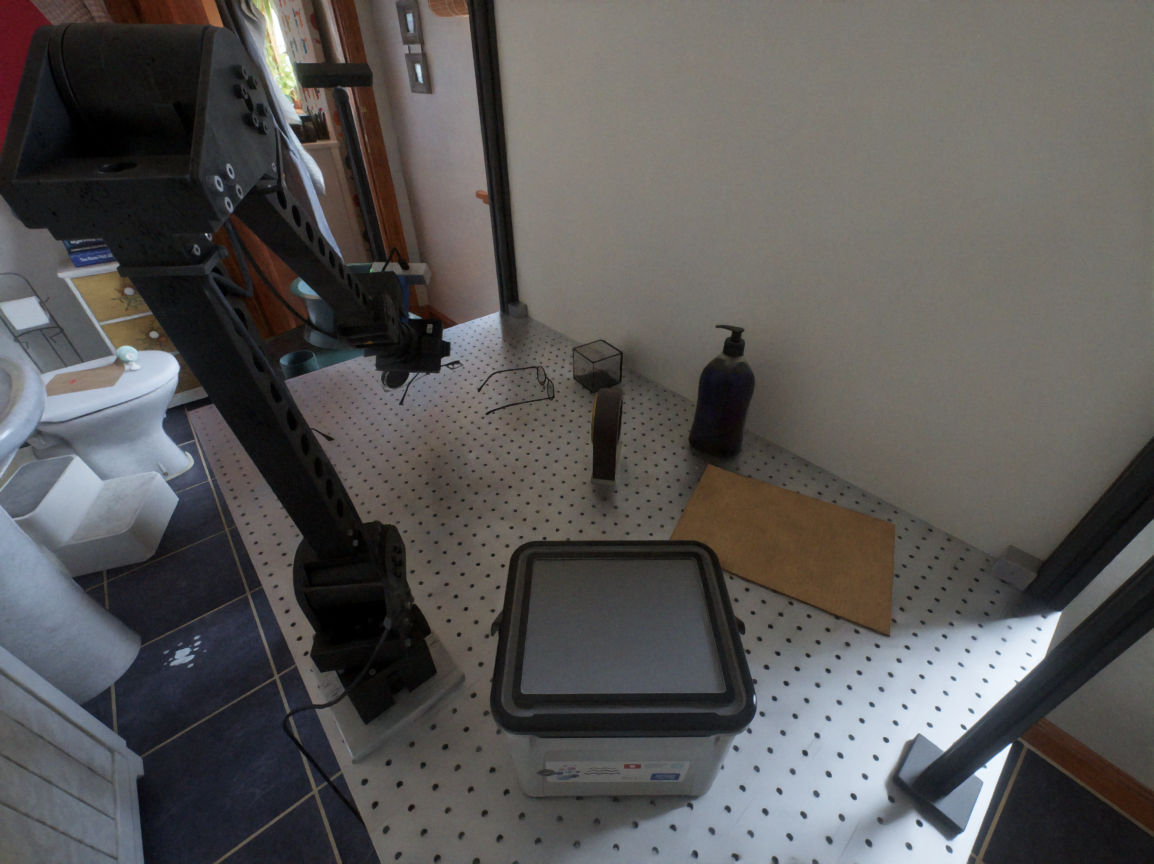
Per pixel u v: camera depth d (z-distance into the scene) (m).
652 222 0.933
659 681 0.395
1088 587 0.996
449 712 0.542
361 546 0.462
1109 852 1.038
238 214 0.371
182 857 1.030
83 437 1.690
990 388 0.634
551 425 0.972
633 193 0.939
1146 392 0.530
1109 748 1.082
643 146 0.881
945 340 0.650
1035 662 0.589
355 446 0.918
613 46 0.846
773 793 0.483
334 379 1.111
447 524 0.763
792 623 0.629
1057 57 0.483
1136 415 0.542
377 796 0.480
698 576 0.475
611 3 0.816
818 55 0.630
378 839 0.454
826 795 0.481
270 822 1.078
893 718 0.538
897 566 0.701
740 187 0.777
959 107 0.550
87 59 0.247
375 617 0.535
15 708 0.868
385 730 0.515
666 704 0.384
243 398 0.318
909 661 0.589
